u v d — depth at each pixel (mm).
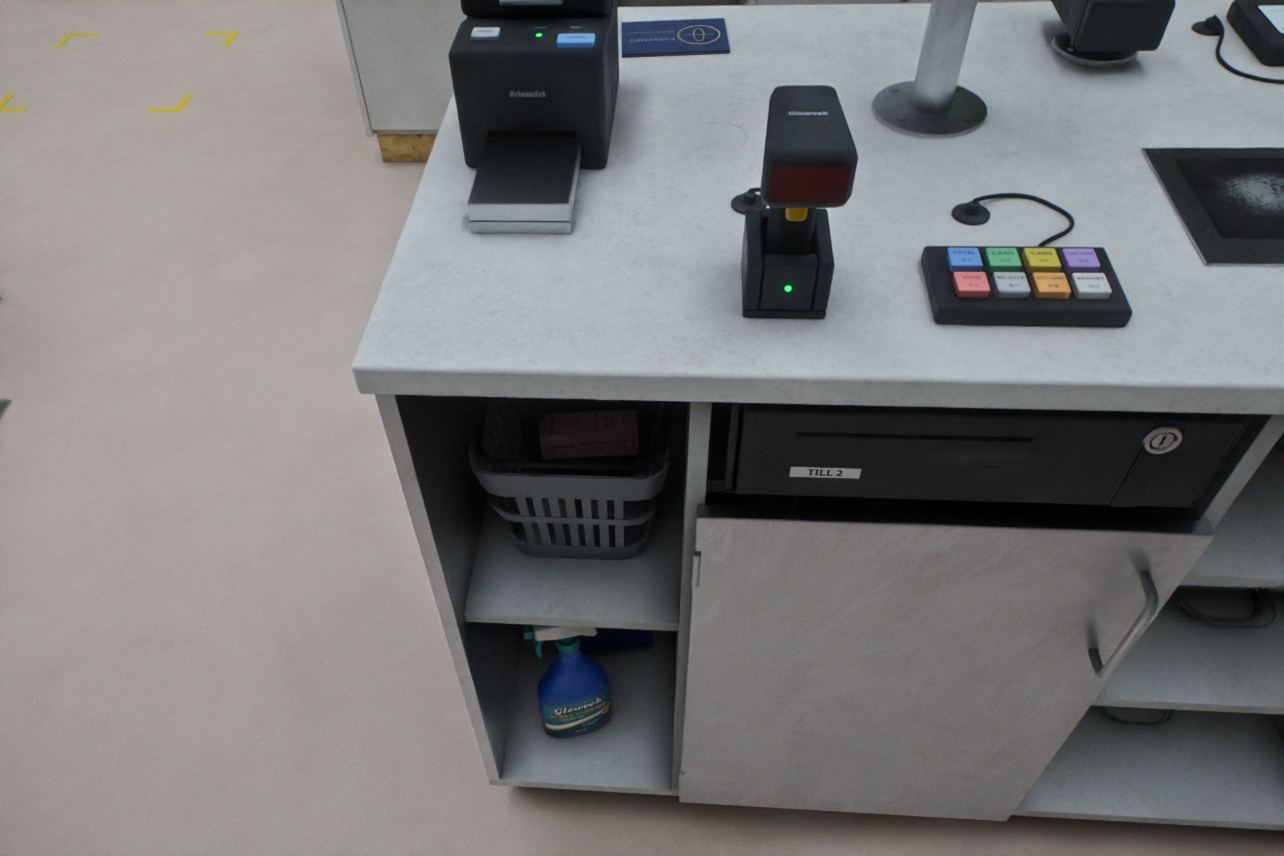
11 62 3320
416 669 1655
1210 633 1165
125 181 2766
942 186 876
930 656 995
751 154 928
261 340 2264
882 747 1156
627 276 809
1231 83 975
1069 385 704
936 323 751
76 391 2172
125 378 2195
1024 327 743
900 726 1113
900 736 1132
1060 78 998
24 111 3076
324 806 1499
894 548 864
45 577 1824
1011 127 939
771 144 631
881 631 967
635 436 1194
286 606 1755
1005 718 1080
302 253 2490
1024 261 769
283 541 1857
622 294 793
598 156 909
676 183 900
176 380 2182
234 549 1849
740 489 829
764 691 1077
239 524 1890
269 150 2846
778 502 1173
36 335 2313
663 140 952
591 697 1331
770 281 736
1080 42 978
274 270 2446
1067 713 1061
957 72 923
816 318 760
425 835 1462
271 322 2307
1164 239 809
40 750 1585
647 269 814
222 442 2044
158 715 1618
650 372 729
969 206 834
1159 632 1169
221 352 2241
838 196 639
